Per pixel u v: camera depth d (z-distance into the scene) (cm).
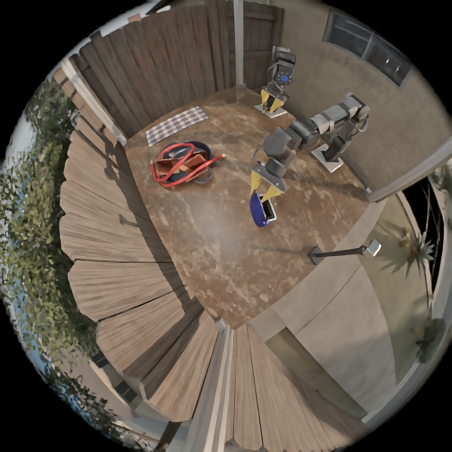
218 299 52.0
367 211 140.6
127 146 69.8
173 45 48.5
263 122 69.6
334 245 54.9
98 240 30.5
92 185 37.4
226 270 54.2
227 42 63.8
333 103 107.5
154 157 66.3
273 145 29.8
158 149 67.4
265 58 104.1
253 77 132.9
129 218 57.4
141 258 48.9
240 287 52.8
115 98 63.6
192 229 57.7
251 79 135.4
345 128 39.7
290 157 34.7
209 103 75.3
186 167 56.7
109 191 49.5
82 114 36.4
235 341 68.9
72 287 15.3
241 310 50.9
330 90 95.5
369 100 65.2
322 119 27.4
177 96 109.9
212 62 88.7
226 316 50.5
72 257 18.9
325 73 79.7
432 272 107.6
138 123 105.5
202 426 7.0
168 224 58.3
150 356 21.8
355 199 59.2
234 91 78.7
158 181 59.1
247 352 68.6
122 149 99.2
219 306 51.4
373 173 124.3
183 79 93.5
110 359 12.8
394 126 59.7
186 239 56.9
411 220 135.7
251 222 57.7
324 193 59.9
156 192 61.7
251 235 56.7
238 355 57.5
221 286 53.0
